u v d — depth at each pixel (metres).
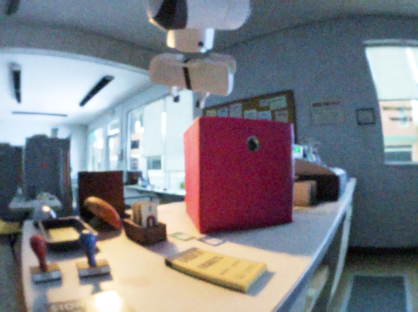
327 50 2.151
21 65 2.153
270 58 2.702
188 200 0.674
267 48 2.720
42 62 2.421
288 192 0.560
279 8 2.052
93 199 0.481
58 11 1.474
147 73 3.240
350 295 1.208
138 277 0.269
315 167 0.906
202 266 0.298
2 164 2.044
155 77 0.465
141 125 5.126
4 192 2.057
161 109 4.398
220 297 0.228
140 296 0.219
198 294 0.236
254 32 2.704
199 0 0.236
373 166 1.888
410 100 1.518
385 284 1.144
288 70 2.542
